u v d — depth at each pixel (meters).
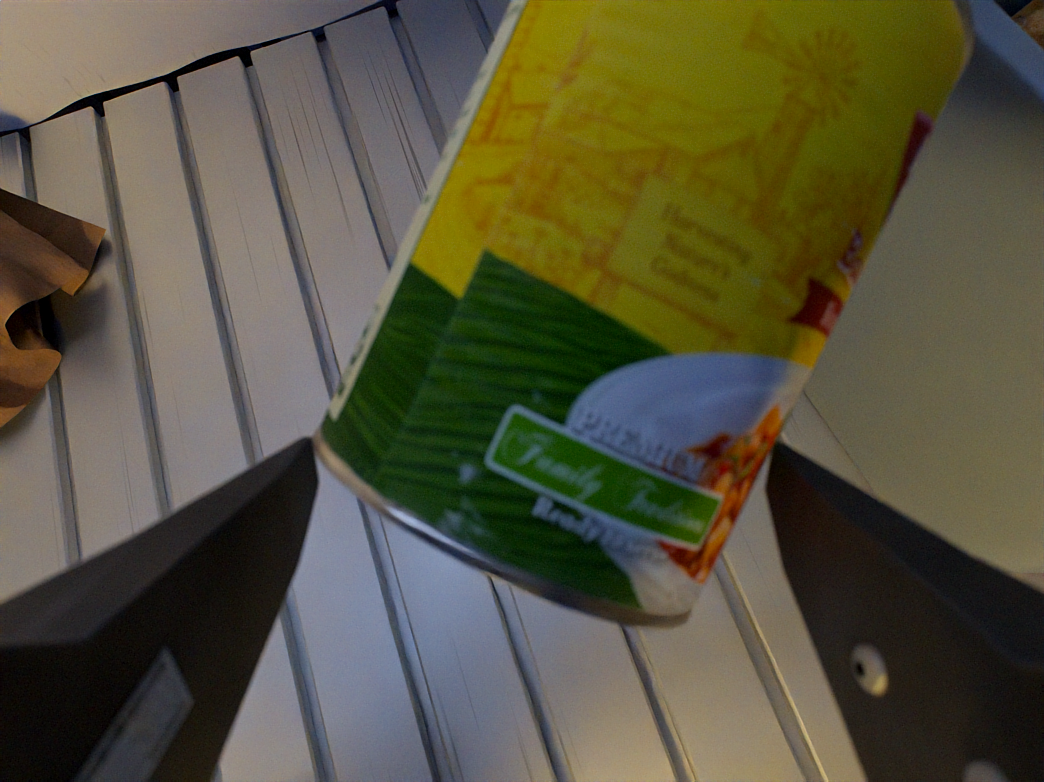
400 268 0.116
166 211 0.495
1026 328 0.213
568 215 0.097
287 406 0.438
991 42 0.165
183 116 0.537
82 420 0.448
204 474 0.428
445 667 0.379
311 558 0.405
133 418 0.445
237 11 0.510
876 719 0.093
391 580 0.409
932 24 0.099
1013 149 0.184
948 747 0.079
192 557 0.090
